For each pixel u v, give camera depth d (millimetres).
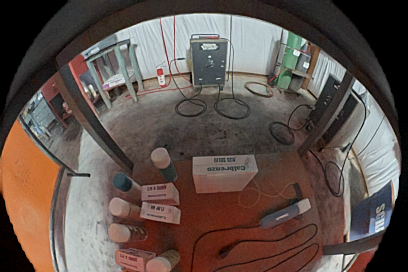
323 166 784
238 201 523
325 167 762
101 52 720
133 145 978
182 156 901
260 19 130
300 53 905
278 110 1194
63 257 319
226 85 1483
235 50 1375
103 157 922
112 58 1212
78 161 907
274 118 1115
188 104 1249
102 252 490
